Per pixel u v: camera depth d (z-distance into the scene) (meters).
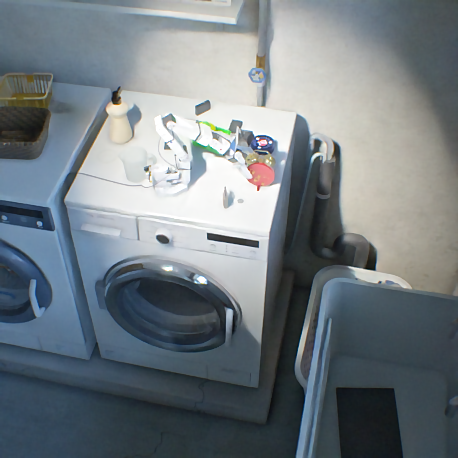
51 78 2.274
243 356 2.391
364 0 1.999
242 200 1.997
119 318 2.304
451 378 2.003
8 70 2.479
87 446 2.494
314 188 2.577
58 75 2.448
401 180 2.458
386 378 2.032
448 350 1.975
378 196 2.536
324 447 1.886
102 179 2.061
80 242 2.131
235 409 2.510
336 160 2.458
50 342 2.577
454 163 2.352
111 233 2.027
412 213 2.559
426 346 1.983
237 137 1.857
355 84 2.215
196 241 2.004
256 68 2.141
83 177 2.068
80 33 2.298
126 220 2.004
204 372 2.527
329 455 1.869
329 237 2.746
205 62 2.279
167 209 1.975
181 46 2.253
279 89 2.294
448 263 2.706
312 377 1.683
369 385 2.017
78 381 2.620
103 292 2.232
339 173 2.499
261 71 2.141
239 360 2.415
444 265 2.718
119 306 2.272
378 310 1.929
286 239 2.808
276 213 2.068
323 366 1.770
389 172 2.444
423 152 2.348
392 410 1.948
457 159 2.337
